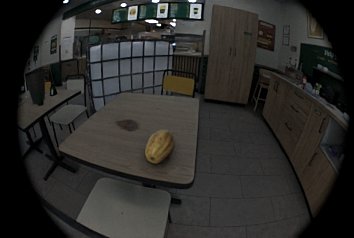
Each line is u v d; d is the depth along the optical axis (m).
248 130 2.244
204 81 3.433
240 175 1.425
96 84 1.586
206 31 2.911
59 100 0.957
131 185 0.743
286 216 0.888
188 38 5.304
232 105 3.113
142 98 1.042
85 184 1.121
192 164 0.524
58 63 3.582
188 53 3.273
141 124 0.737
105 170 0.466
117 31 8.050
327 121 0.863
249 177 1.394
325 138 0.917
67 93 1.107
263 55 2.939
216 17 2.304
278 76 1.934
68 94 1.083
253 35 2.345
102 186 0.685
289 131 1.585
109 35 7.340
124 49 1.611
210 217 1.003
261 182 1.320
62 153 0.481
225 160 1.632
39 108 0.803
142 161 0.516
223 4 2.539
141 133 0.669
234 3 2.479
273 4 2.249
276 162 1.582
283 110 1.798
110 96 1.748
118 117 0.781
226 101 3.115
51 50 3.364
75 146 0.526
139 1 3.807
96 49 1.419
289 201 1.036
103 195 0.636
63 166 1.184
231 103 3.118
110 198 0.633
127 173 0.457
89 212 0.516
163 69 2.072
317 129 1.016
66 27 3.235
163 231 0.514
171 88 1.634
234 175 1.428
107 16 5.419
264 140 2.013
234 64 2.676
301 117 1.339
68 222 0.175
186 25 5.231
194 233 0.869
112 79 1.676
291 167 1.474
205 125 2.300
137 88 1.920
